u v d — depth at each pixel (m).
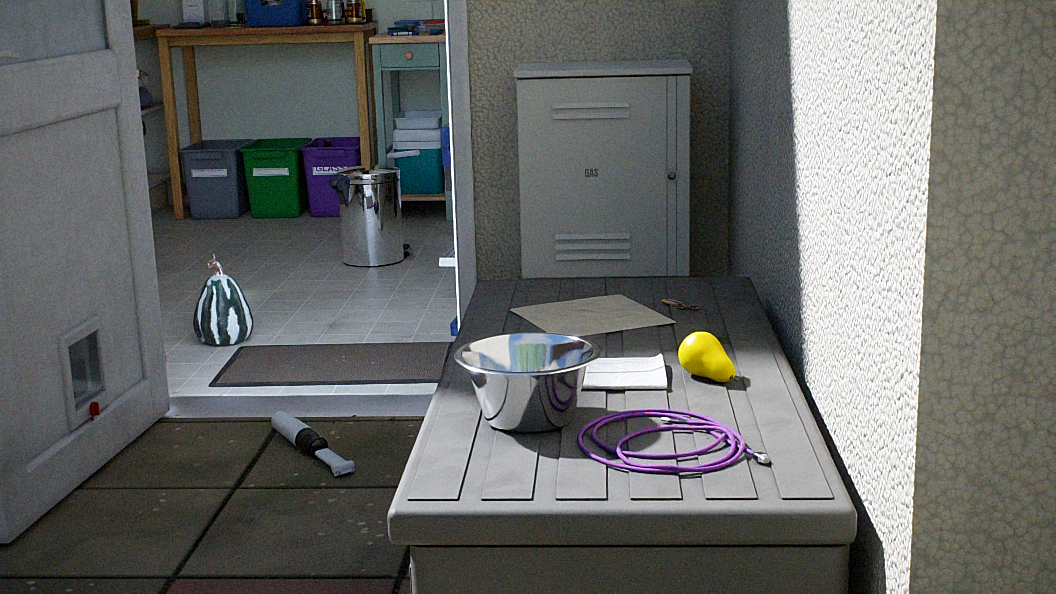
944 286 1.301
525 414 1.757
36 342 2.923
